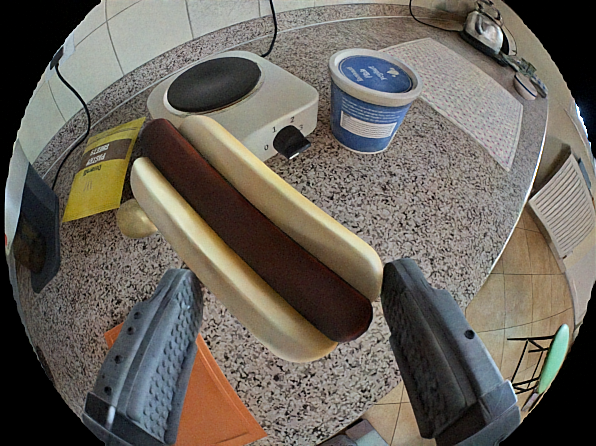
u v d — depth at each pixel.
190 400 0.168
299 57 0.398
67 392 0.128
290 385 0.188
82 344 0.180
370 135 0.260
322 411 0.177
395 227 0.255
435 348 0.056
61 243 0.233
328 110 0.330
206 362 0.185
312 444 0.161
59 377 0.137
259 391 0.185
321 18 0.477
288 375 0.192
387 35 0.480
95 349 0.182
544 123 0.408
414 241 0.249
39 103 0.171
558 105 0.644
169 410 0.055
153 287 0.221
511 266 1.150
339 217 0.259
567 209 0.856
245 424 0.161
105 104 0.325
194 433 0.152
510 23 0.564
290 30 0.463
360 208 0.264
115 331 0.189
